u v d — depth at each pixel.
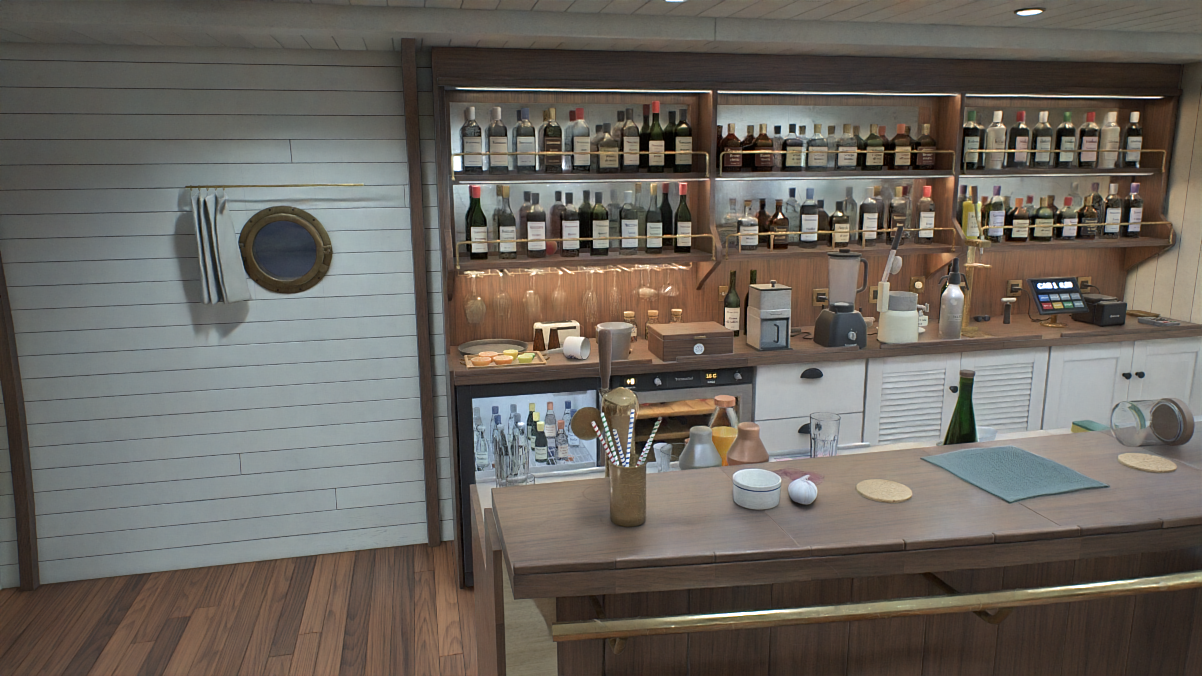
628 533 1.353
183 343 3.386
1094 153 3.915
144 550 3.420
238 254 3.301
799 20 2.624
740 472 1.502
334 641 2.918
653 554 1.246
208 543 3.475
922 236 3.784
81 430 3.345
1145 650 1.630
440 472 3.686
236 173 3.272
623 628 1.188
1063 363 3.639
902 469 1.626
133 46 3.034
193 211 3.129
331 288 3.477
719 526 1.376
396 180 3.419
